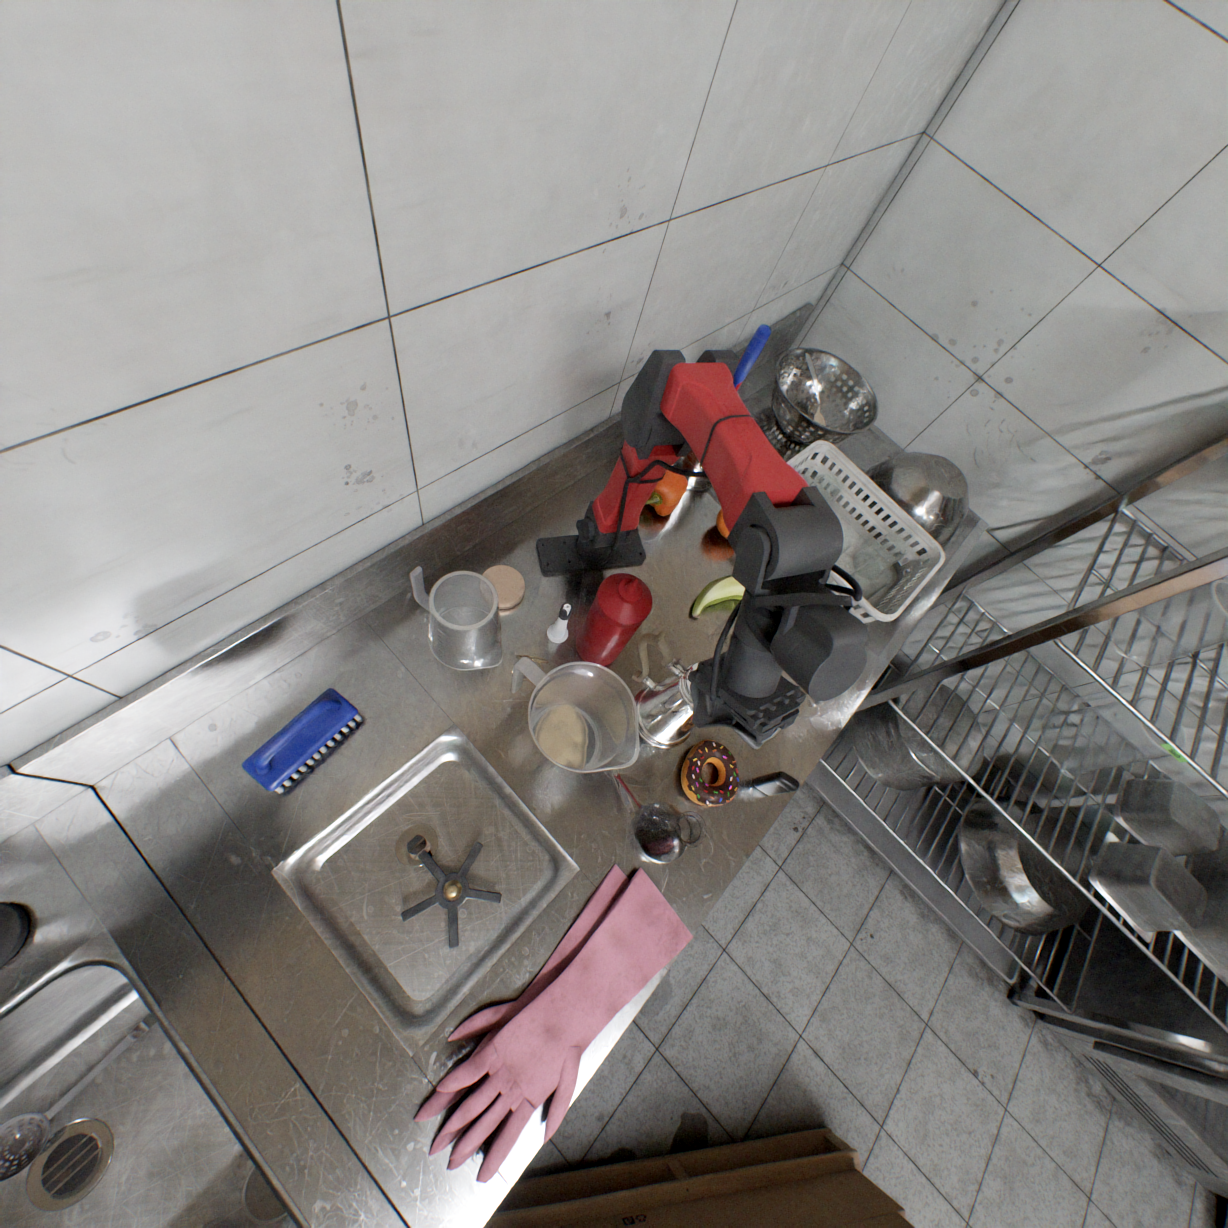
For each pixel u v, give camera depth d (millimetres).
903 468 1133
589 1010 641
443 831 729
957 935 1648
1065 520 1197
